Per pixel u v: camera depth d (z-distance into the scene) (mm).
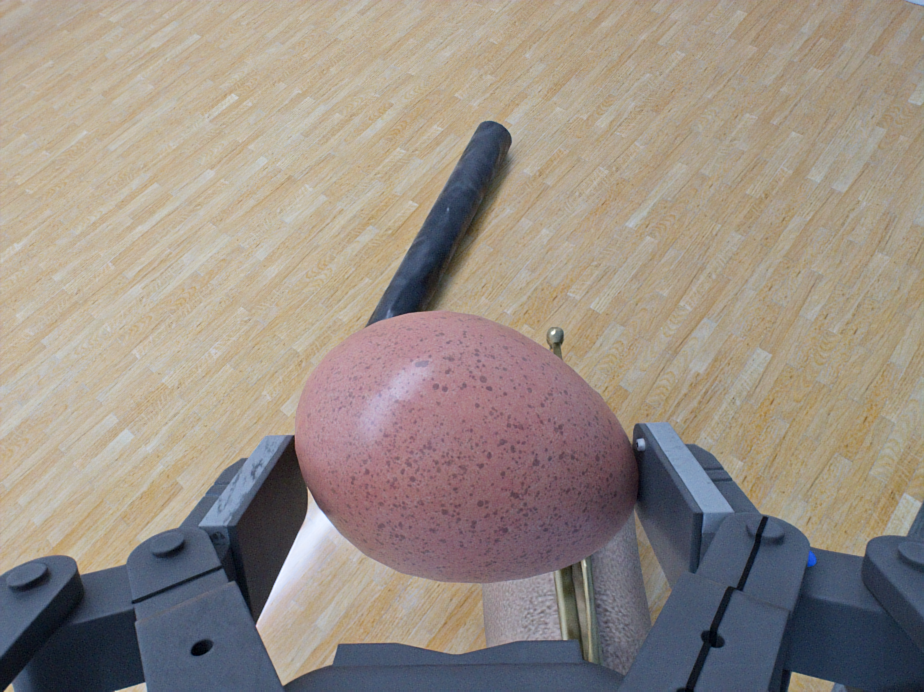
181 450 485
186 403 505
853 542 403
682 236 533
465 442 104
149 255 586
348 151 626
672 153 580
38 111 708
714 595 71
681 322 493
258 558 109
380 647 74
